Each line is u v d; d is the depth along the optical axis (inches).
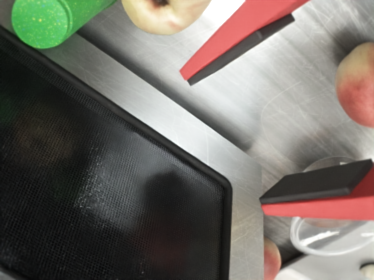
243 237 14.20
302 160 18.65
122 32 15.12
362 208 2.94
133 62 16.00
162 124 14.72
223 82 16.24
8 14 12.33
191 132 15.65
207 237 13.34
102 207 11.17
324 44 14.56
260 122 17.41
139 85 15.10
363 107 12.88
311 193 3.44
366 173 3.20
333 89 15.86
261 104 16.77
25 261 9.27
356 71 12.80
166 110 15.36
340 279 25.86
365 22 13.65
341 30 14.05
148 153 14.71
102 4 12.50
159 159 13.93
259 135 17.90
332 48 14.62
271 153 18.55
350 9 13.41
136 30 15.02
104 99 13.38
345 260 24.13
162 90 16.80
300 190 3.64
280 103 16.63
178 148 14.58
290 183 4.00
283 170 19.21
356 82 12.76
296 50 14.90
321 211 3.39
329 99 16.21
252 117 17.28
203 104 17.08
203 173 15.52
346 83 13.15
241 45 3.17
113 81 14.21
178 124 15.38
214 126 17.82
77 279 9.34
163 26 11.87
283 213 3.90
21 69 12.69
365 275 23.73
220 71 15.91
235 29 3.06
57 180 10.63
